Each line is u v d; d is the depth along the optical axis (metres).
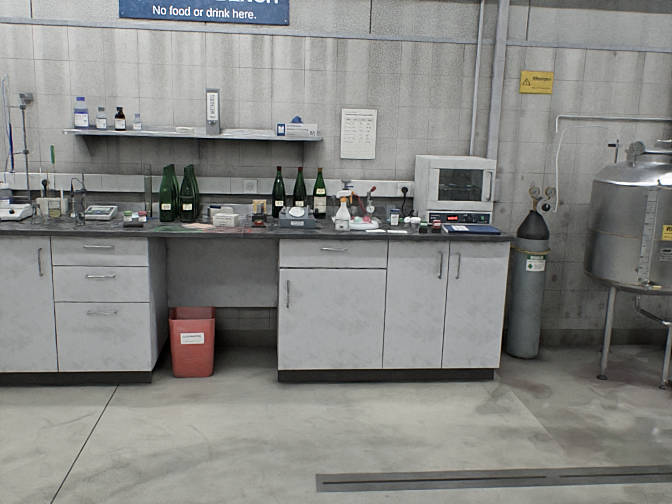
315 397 3.527
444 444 3.058
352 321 3.611
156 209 4.005
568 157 4.221
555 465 2.901
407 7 3.924
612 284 3.784
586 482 2.770
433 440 3.093
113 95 3.859
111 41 3.796
